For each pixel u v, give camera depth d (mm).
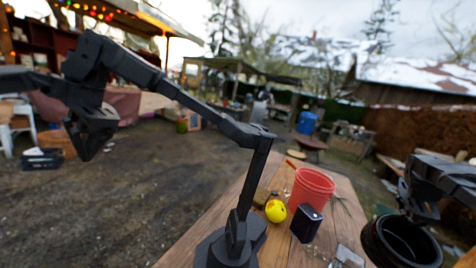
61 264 979
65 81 231
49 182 1551
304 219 596
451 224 2269
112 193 1579
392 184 3236
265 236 591
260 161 365
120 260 1060
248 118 7135
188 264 461
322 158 3916
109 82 3094
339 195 995
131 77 241
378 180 3297
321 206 688
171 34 3605
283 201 825
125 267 1029
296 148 4271
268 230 632
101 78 265
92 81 257
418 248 458
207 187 1964
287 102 8154
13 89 195
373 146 5046
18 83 196
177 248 497
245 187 409
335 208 858
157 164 2221
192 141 3270
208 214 647
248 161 2905
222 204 716
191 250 499
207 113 306
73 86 241
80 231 1182
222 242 460
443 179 296
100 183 1672
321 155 4130
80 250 1068
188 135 3554
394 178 3598
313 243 616
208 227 590
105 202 1464
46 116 2040
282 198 848
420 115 3437
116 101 2703
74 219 1258
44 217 1226
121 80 3264
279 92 8270
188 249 500
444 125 2749
